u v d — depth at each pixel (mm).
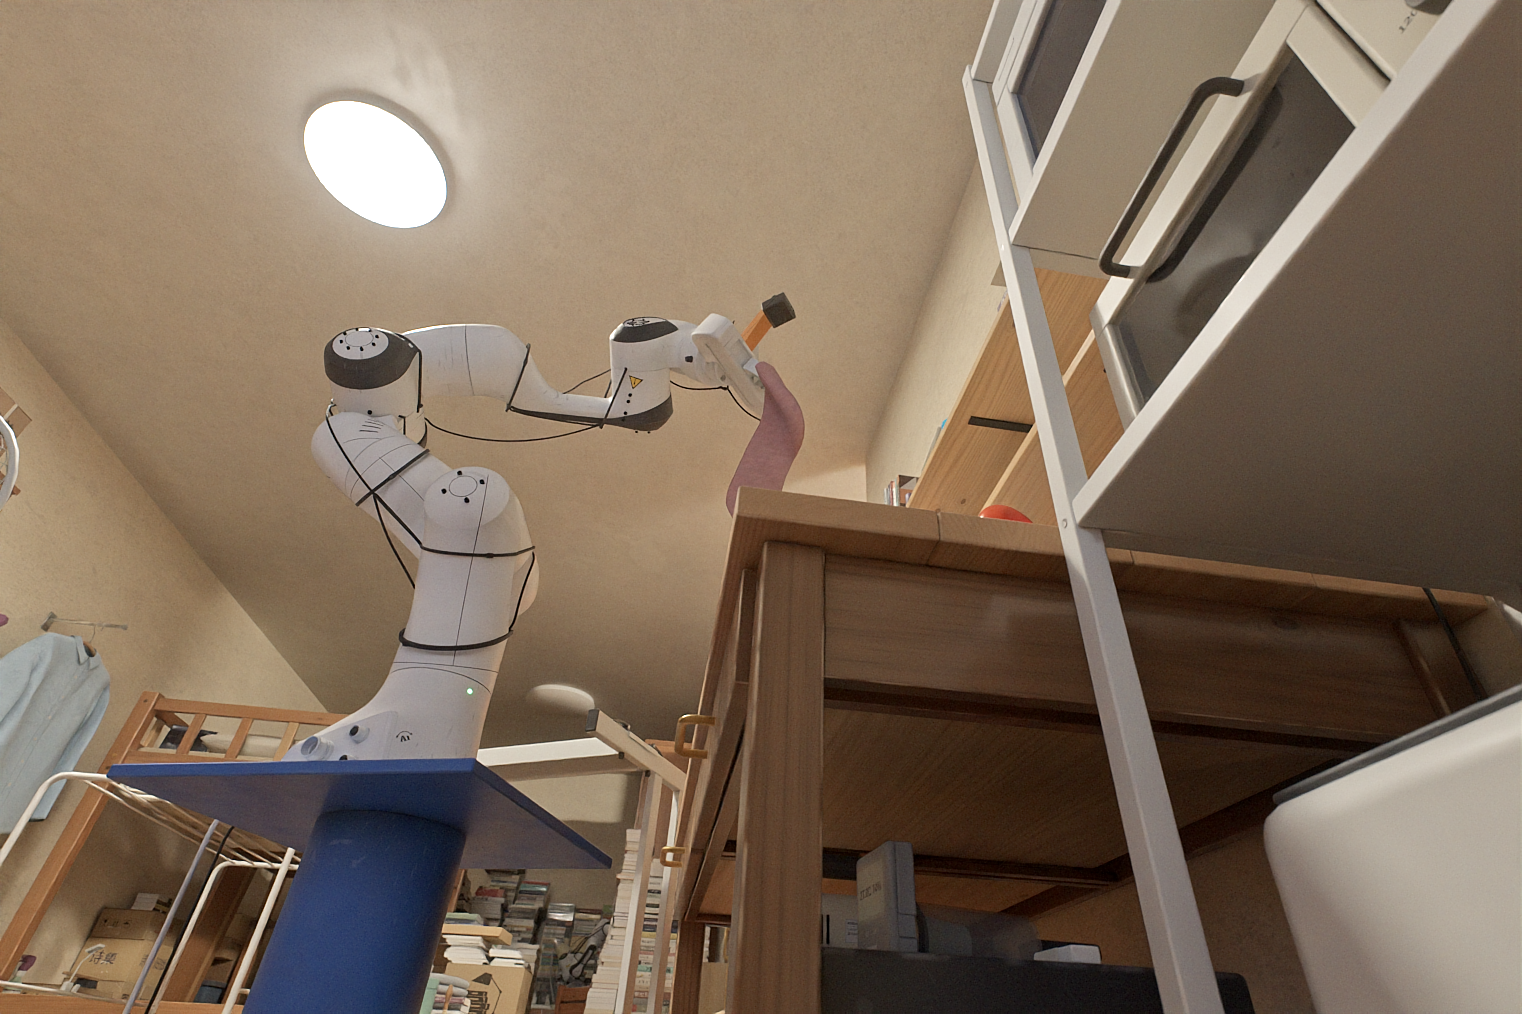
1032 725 614
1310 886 346
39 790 1835
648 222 2530
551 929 6177
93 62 2185
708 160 2353
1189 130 690
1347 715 608
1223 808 813
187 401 3295
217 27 2100
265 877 5476
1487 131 334
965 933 746
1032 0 858
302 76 2196
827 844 990
